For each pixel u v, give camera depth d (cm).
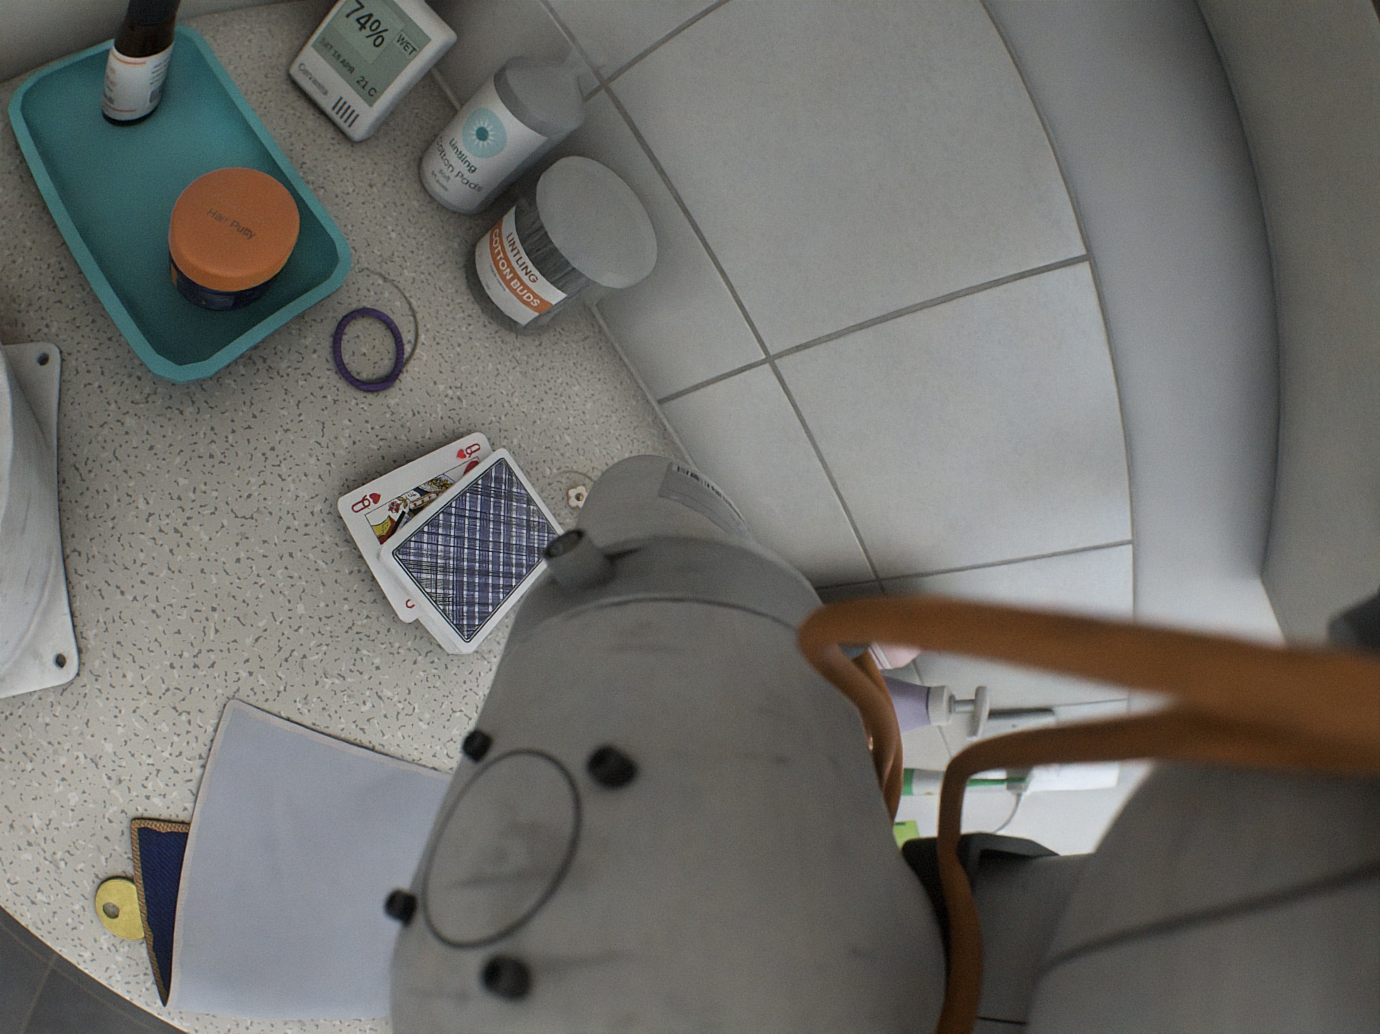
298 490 19.3
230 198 13.9
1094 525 31.4
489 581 24.8
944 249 24.9
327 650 19.3
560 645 8.3
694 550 10.1
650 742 6.2
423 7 16.4
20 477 7.0
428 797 21.3
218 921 11.8
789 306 30.8
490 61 24.9
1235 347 20.4
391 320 23.4
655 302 33.9
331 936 15.3
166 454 14.7
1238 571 28.3
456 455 25.1
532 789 5.9
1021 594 37.8
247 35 15.1
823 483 38.6
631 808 5.3
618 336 36.7
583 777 5.8
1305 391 16.7
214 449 16.4
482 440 26.5
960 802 8.3
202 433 16.0
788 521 42.4
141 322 13.2
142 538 13.7
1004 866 9.1
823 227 26.7
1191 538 29.0
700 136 25.4
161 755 12.7
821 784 6.1
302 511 19.4
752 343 33.4
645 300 34.0
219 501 16.4
